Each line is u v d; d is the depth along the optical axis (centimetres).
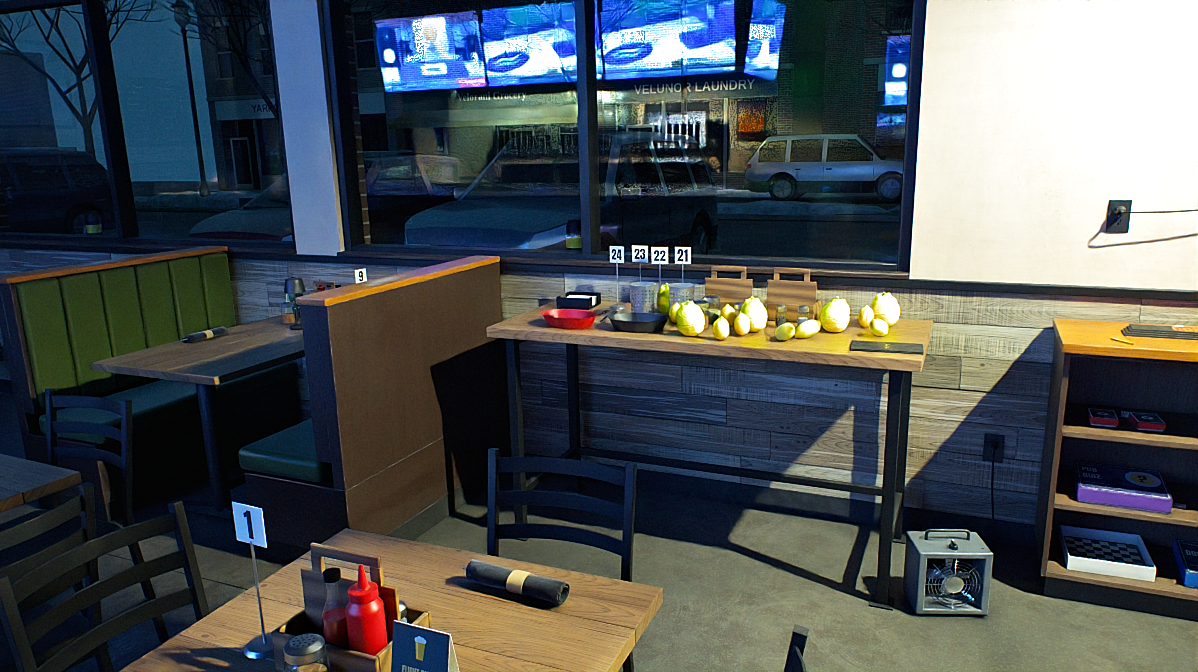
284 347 367.7
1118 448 306.3
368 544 182.3
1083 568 290.6
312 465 312.3
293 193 441.2
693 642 273.4
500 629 149.0
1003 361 318.9
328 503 312.5
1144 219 291.7
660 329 313.0
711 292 340.2
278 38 422.8
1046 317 309.8
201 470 416.8
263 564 331.6
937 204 317.2
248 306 470.9
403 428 336.7
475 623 151.1
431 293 347.3
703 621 285.2
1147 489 282.5
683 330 301.9
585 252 384.1
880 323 292.8
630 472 200.0
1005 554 326.2
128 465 263.6
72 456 277.8
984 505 333.9
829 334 302.6
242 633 149.6
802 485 362.8
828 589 303.7
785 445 361.5
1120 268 297.9
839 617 285.8
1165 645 266.1
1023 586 302.8
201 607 187.1
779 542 340.1
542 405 407.1
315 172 432.3
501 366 404.2
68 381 385.7
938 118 310.5
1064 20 288.1
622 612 153.6
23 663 154.3
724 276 353.9
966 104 305.8
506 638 146.3
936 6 302.7
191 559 185.8
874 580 309.2
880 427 343.7
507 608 155.8
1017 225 307.9
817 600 296.6
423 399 347.7
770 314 326.8
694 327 300.1
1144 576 283.9
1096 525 315.1
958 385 327.4
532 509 376.2
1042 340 312.2
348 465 307.9
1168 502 274.9
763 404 361.8
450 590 162.6
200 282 447.9
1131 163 289.6
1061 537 308.8
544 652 142.0
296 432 343.6
